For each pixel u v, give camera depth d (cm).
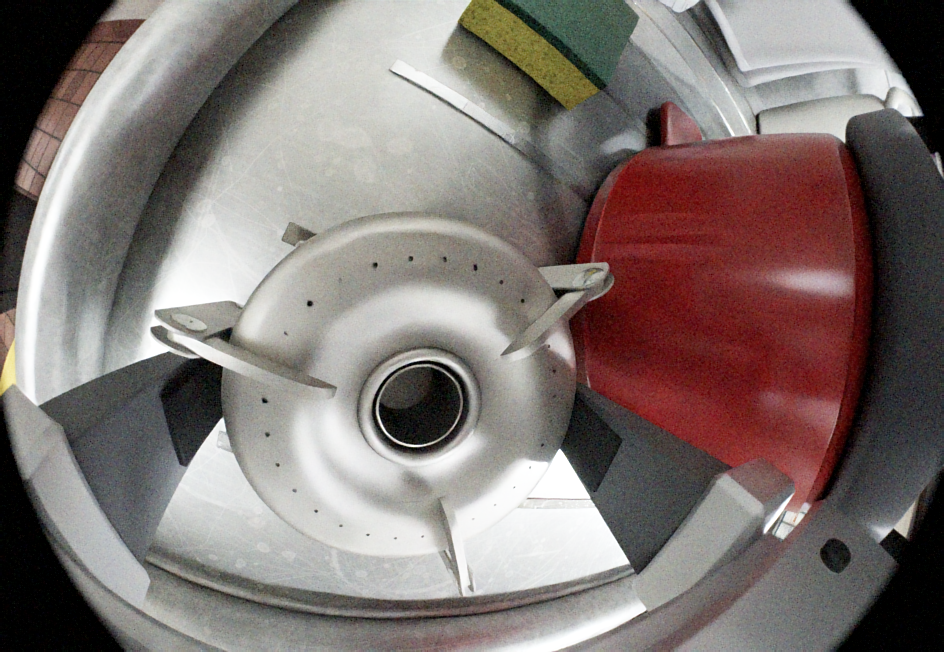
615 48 8.6
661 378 8.3
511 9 6.9
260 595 6.9
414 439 6.5
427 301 5.6
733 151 7.2
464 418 6.6
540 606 12.3
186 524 5.9
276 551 7.5
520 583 12.6
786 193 5.2
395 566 9.5
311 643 5.9
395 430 6.6
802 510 5.5
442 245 5.4
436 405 7.7
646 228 8.8
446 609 10.6
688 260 7.5
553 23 7.3
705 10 16.5
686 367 7.6
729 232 6.5
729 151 7.4
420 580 10.0
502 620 10.6
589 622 11.7
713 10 14.1
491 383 6.7
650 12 13.8
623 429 6.1
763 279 5.6
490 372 6.7
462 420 6.7
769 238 5.5
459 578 5.6
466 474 6.6
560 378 7.0
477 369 6.6
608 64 8.4
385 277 5.1
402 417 7.7
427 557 10.1
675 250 7.9
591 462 6.6
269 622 5.8
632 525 5.1
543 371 6.7
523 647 9.4
